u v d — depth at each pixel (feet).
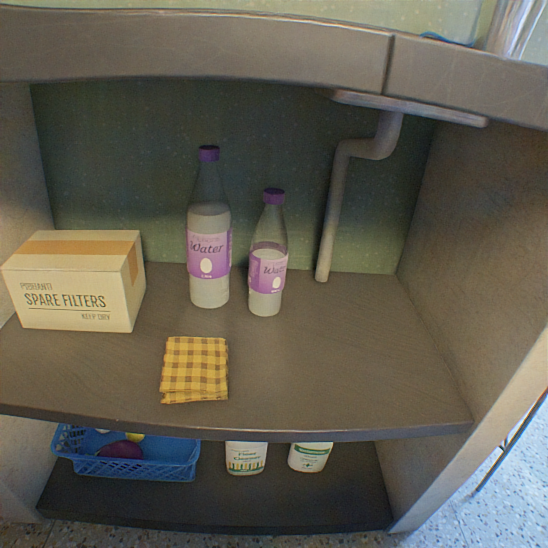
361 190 2.176
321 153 2.045
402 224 2.310
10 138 1.603
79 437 2.245
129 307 1.698
